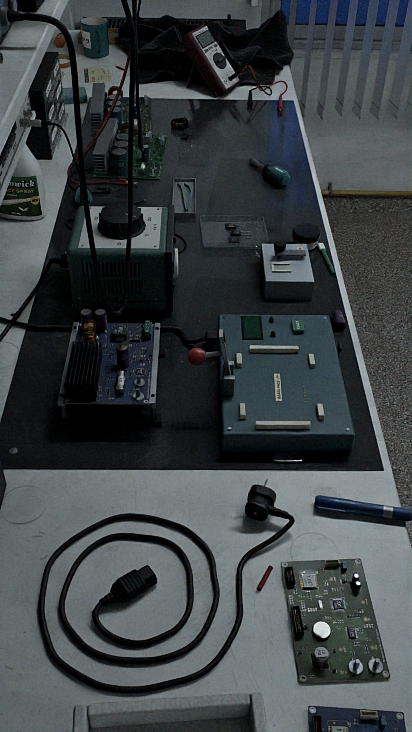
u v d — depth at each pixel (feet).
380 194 11.000
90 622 2.744
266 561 2.955
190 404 3.602
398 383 8.456
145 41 7.205
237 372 3.598
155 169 5.380
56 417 3.519
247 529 3.069
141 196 5.117
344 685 2.586
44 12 2.727
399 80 9.725
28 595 2.822
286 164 5.519
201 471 3.297
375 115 9.987
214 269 4.470
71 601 2.807
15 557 2.947
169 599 2.821
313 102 10.179
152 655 2.654
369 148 10.647
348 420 3.370
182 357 3.861
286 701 2.540
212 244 4.678
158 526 3.071
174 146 5.707
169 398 3.631
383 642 2.708
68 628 2.702
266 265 4.282
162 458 3.340
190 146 5.713
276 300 4.249
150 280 3.955
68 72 6.824
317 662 2.603
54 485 3.221
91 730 2.414
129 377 3.491
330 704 2.536
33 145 5.434
